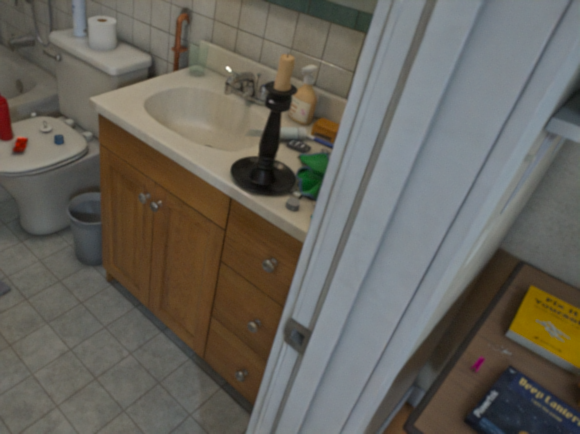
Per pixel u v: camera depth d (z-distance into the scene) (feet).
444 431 2.587
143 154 4.699
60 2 7.555
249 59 5.266
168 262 5.147
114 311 6.171
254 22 5.071
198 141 5.282
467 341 3.081
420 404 2.713
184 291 5.101
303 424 2.452
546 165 3.336
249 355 4.666
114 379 5.417
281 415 2.501
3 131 6.399
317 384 2.203
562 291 3.492
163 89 5.205
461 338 4.705
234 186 3.845
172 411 5.166
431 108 1.385
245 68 5.301
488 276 4.287
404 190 1.581
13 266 6.666
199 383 5.450
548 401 2.721
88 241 6.441
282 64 3.362
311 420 2.392
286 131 4.395
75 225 6.343
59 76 7.078
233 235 4.169
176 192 4.539
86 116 6.958
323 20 4.510
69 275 6.606
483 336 3.116
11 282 6.436
